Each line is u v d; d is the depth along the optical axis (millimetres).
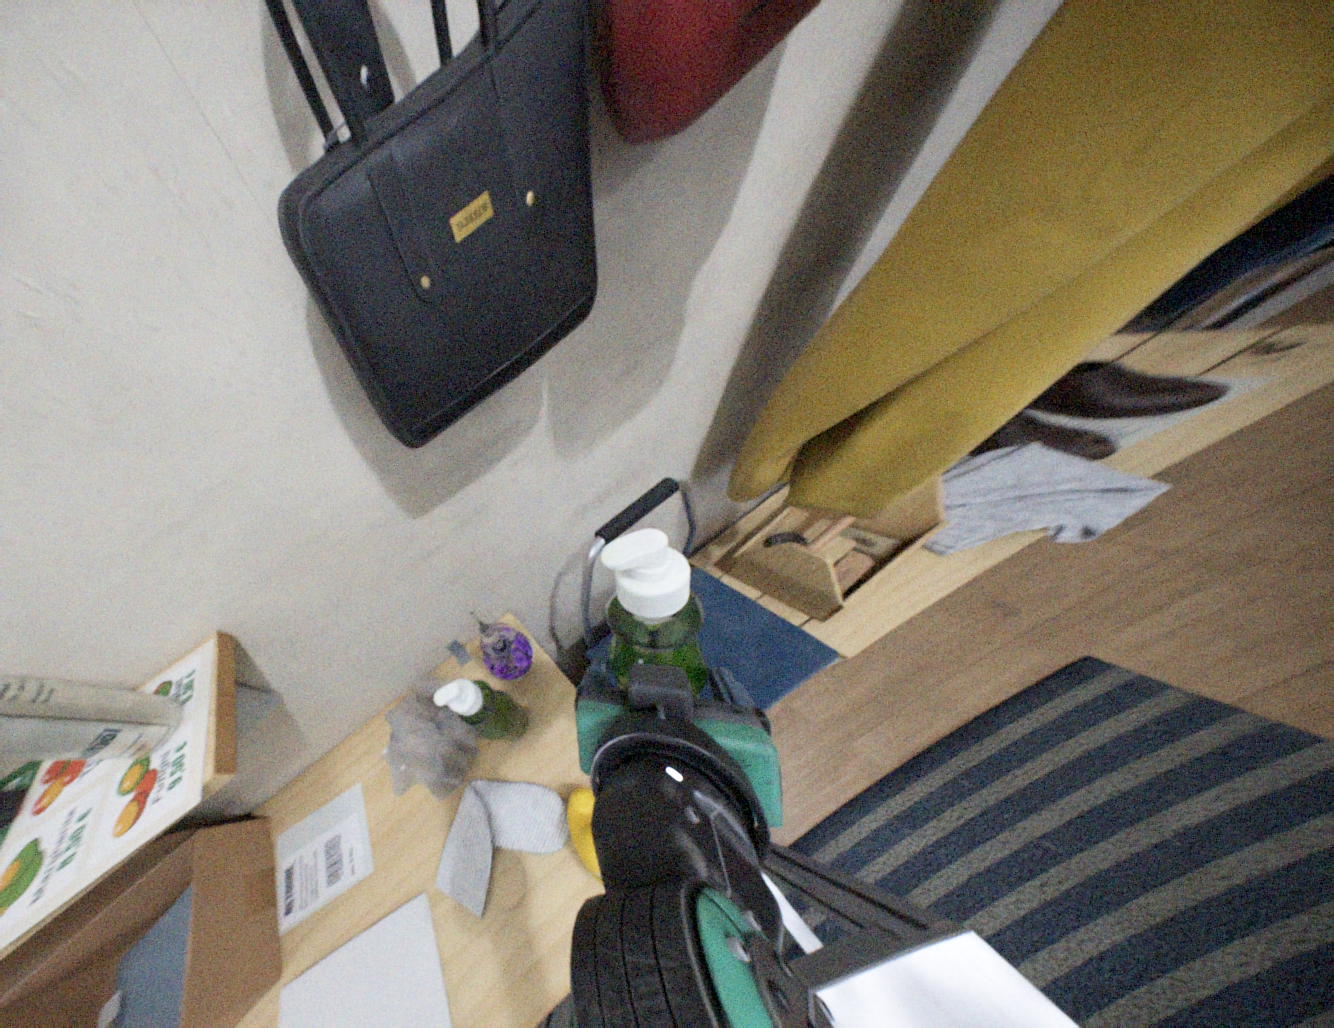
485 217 173
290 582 335
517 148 167
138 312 188
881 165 397
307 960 446
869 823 858
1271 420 1042
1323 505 944
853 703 970
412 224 163
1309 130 250
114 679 310
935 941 292
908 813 849
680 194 297
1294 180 262
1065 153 263
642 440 485
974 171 287
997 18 364
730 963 67
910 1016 281
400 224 161
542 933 375
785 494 892
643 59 174
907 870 813
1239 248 516
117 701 243
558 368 338
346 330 180
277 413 243
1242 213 269
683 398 473
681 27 166
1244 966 706
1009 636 951
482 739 500
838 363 378
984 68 391
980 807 828
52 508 220
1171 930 728
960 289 306
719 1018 62
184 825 509
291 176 186
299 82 158
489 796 453
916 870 811
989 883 783
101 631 279
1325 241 783
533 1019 350
